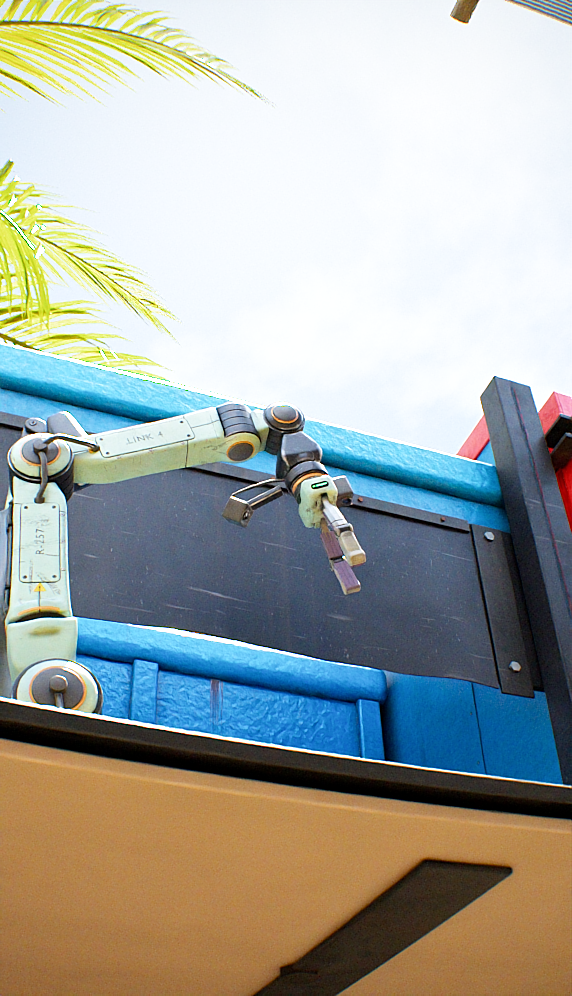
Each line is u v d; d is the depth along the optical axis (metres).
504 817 0.281
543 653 1.927
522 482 2.159
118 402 2.014
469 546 2.088
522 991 0.410
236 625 1.752
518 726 2.016
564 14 1.861
